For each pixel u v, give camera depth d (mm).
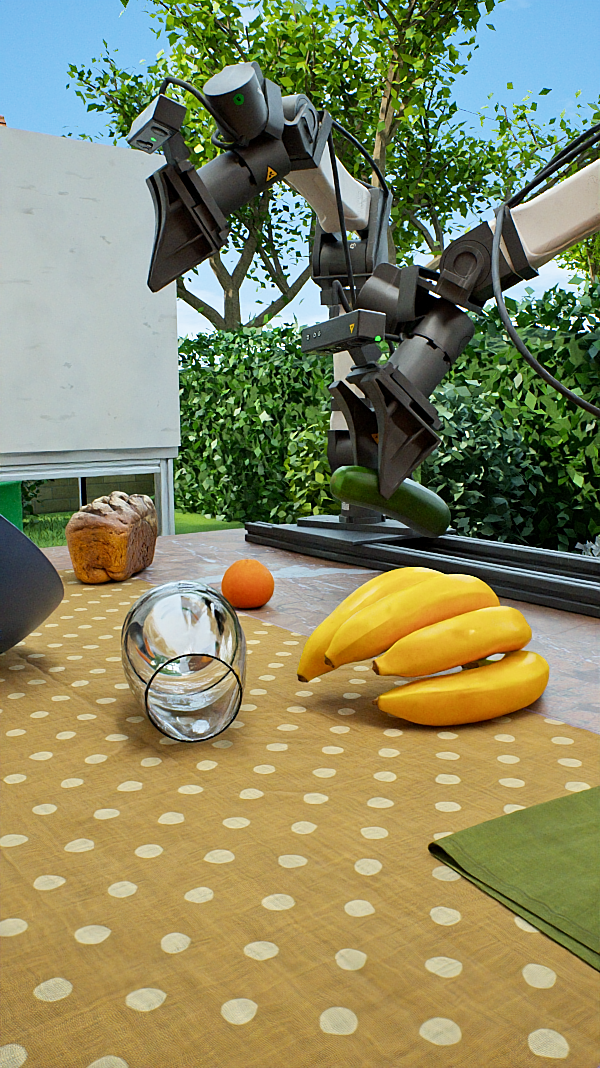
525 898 394
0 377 1889
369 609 630
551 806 470
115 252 2009
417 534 1283
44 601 718
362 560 1224
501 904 393
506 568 1040
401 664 609
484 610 637
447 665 611
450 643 612
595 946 359
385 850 442
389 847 445
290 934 372
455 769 539
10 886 411
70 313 1965
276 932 374
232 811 486
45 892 406
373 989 337
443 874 419
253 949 362
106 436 2049
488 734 597
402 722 620
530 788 511
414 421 898
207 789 514
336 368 1271
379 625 621
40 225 1903
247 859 434
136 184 2021
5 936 372
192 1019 321
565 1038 310
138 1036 313
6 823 474
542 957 355
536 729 605
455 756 559
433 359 915
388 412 882
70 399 1986
